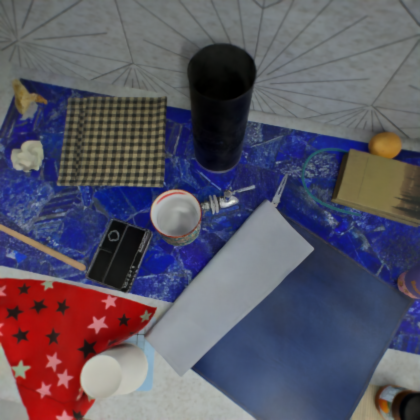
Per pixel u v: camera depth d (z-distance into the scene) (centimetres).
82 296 55.6
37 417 50.9
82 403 50.8
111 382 43.2
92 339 53.7
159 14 49.4
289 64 53.0
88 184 60.2
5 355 52.8
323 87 56.1
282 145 63.2
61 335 54.1
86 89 66.5
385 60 49.0
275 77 56.1
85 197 60.8
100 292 56.6
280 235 58.6
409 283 52.7
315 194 60.8
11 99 66.0
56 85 66.4
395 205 57.6
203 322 55.4
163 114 63.6
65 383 52.5
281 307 55.9
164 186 61.2
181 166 62.2
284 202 60.5
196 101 44.8
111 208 60.2
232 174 61.8
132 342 54.7
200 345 54.6
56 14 53.6
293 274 57.2
